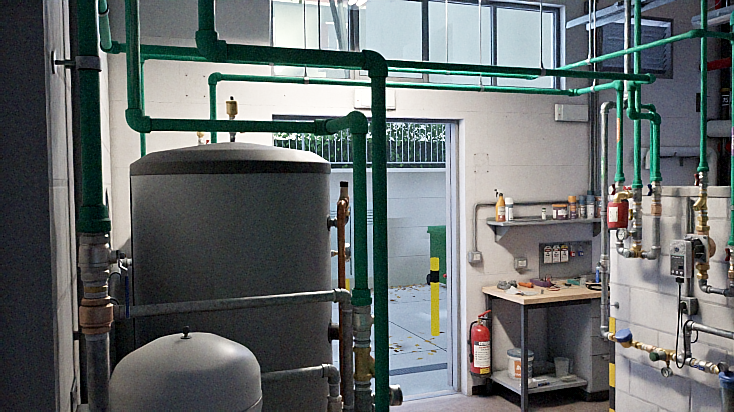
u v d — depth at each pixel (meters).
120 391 1.183
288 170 2.164
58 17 1.149
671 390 3.198
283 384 2.173
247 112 4.523
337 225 2.310
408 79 5.017
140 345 2.243
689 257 2.813
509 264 5.340
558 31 5.536
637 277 3.393
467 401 5.100
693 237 2.891
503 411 4.870
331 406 2.114
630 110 3.059
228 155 2.104
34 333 0.942
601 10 4.791
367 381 1.850
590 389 4.992
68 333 1.173
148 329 2.188
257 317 2.121
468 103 5.155
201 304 1.810
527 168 5.375
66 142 1.235
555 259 5.454
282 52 1.578
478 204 5.186
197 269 2.089
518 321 5.390
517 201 5.323
